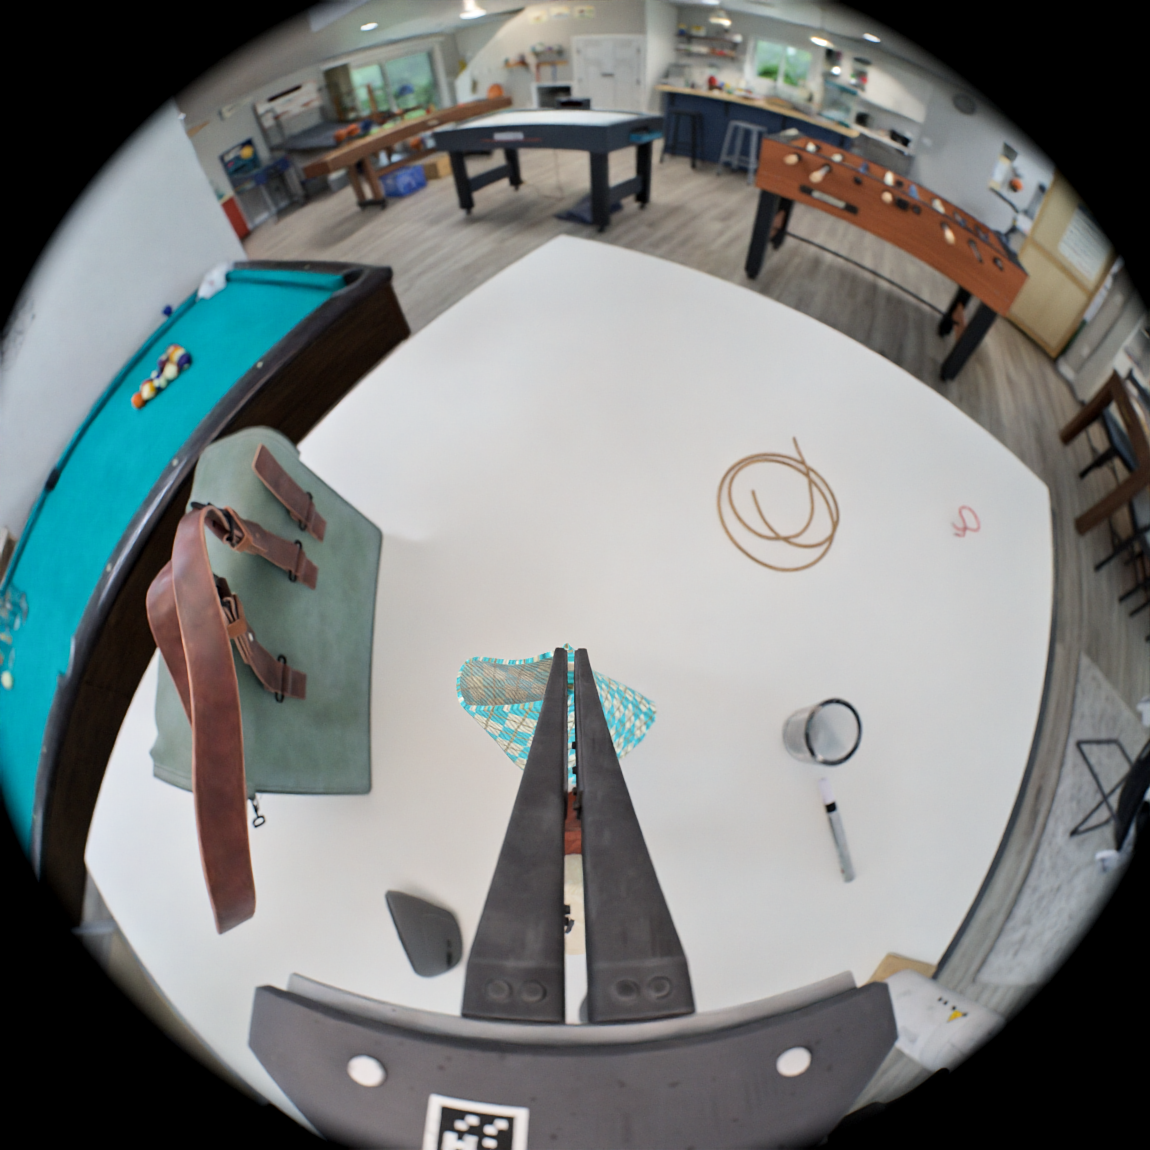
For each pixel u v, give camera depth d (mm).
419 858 392
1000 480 547
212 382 795
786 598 490
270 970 304
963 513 524
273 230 3320
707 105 2435
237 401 691
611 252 810
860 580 493
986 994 507
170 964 259
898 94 1688
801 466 562
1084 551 1246
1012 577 475
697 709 448
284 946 326
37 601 586
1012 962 534
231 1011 247
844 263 2151
